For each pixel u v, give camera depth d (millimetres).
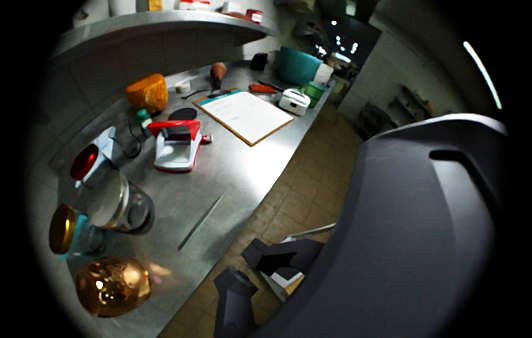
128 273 68
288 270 670
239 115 357
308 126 417
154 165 217
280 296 564
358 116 2715
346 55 6146
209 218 197
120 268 62
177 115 306
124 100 256
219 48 509
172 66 375
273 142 328
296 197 1276
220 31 406
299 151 1655
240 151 289
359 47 3361
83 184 110
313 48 4270
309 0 340
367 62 1612
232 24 246
